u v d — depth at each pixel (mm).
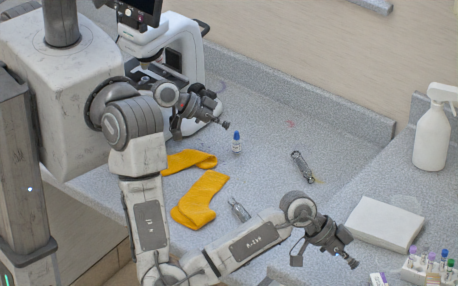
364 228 2313
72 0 2027
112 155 2025
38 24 2138
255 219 2097
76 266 3273
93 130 2077
